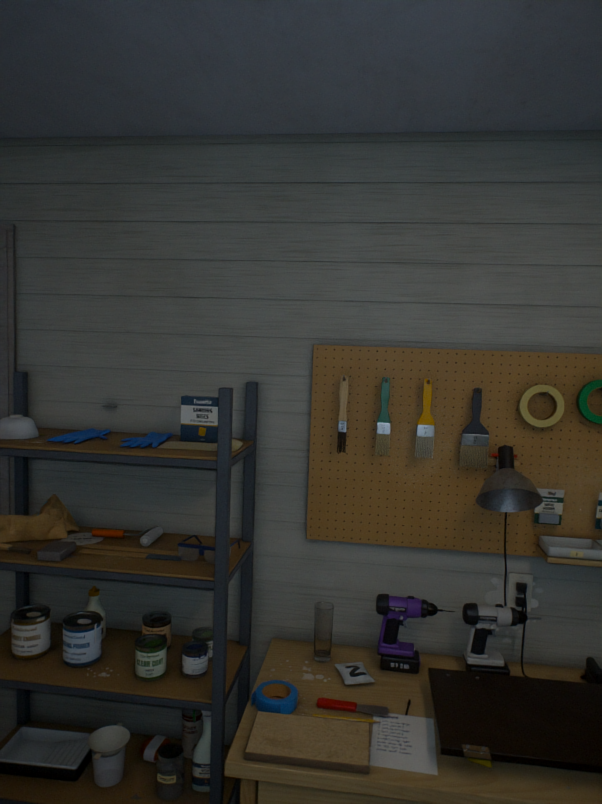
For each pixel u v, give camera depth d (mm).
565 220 1722
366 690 1668
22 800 1736
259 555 1939
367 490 1846
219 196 1853
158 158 1868
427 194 1769
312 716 1541
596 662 1729
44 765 1817
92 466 1988
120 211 1899
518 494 1686
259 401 1892
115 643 1921
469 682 1598
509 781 1330
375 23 1183
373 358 1808
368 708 1570
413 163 1766
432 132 1750
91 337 1951
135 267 1910
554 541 1767
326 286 1832
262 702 1543
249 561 1908
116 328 1934
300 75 1418
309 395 1869
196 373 1914
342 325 1836
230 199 1849
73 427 1985
